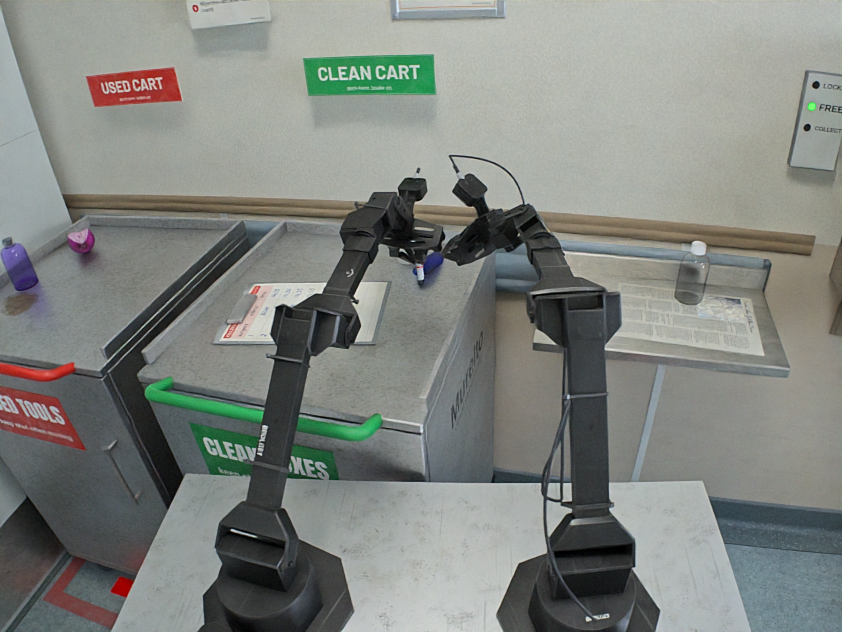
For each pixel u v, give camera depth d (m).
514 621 0.724
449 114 1.278
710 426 1.567
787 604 1.492
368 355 1.035
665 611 0.722
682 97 1.121
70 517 1.470
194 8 1.227
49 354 1.096
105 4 1.324
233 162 1.498
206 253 1.356
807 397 1.427
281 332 0.748
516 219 0.948
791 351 1.368
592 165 1.256
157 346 1.062
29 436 1.271
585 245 1.351
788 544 1.655
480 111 1.256
